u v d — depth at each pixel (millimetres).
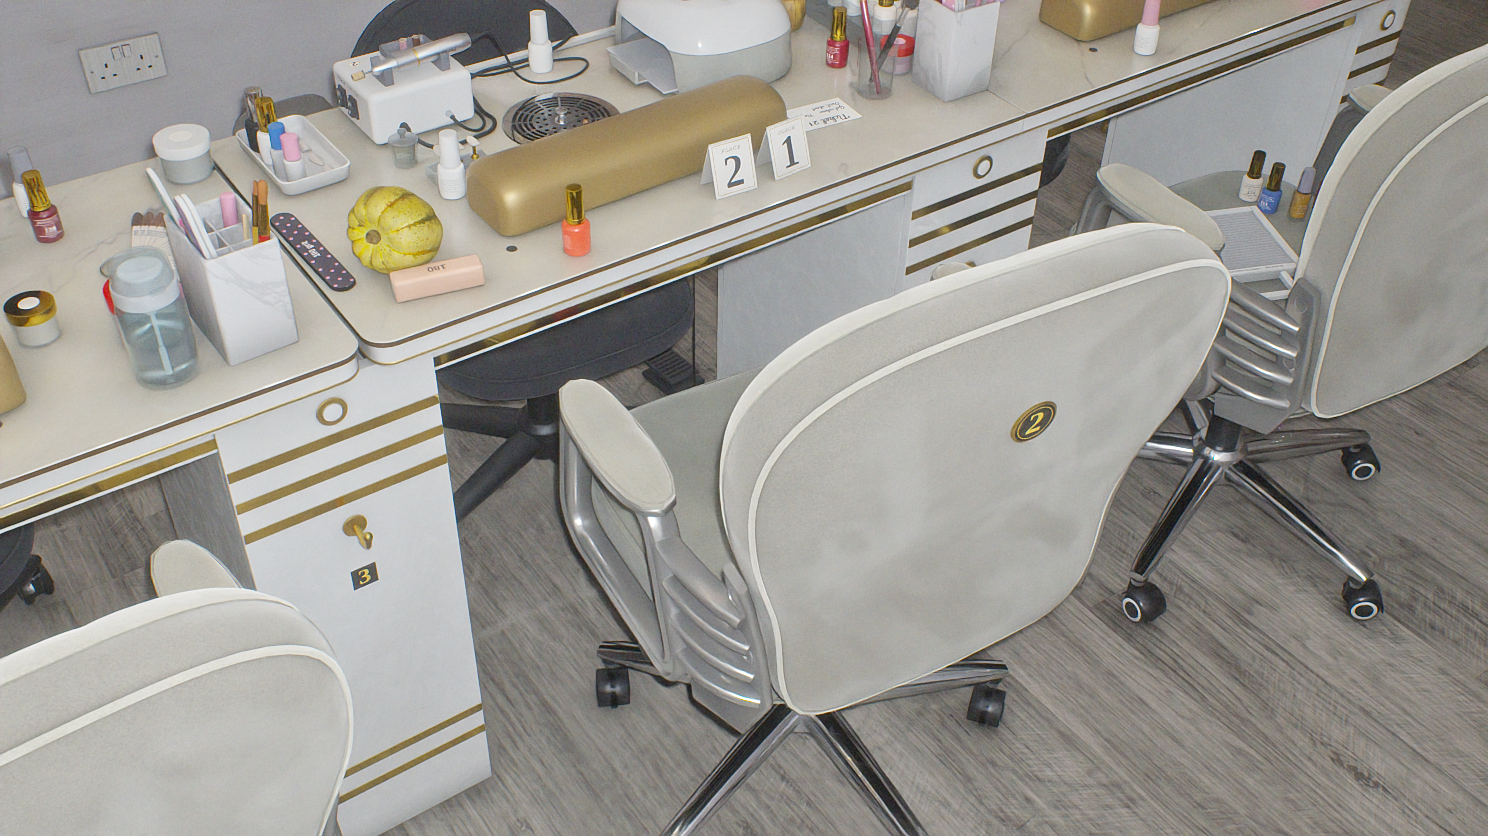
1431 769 2055
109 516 2384
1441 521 2448
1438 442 2606
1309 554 2380
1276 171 2227
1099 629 2243
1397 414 2665
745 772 1888
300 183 1674
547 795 1987
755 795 1995
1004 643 2217
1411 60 3792
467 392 2040
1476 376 2758
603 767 2025
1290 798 2012
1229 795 2013
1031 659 2194
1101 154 3376
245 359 1443
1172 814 1987
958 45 1852
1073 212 3177
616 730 2074
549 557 2335
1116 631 2241
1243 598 2301
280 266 1412
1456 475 2539
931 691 2030
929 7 1859
